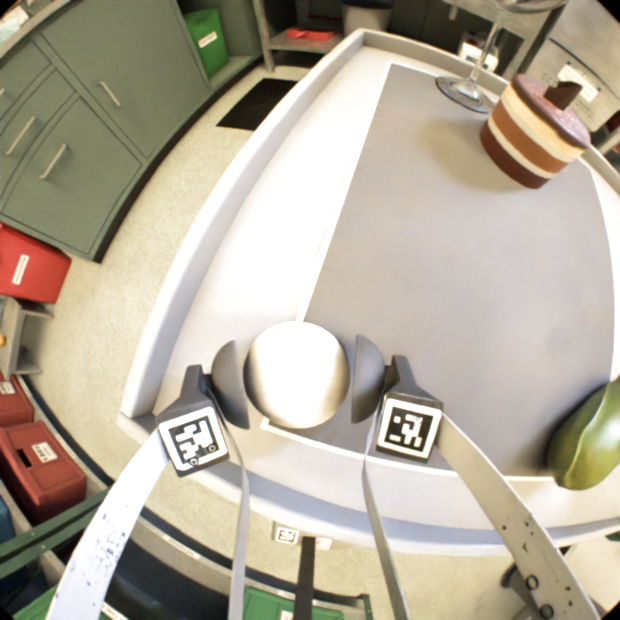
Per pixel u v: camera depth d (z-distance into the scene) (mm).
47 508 362
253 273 151
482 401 127
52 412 767
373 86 177
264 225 155
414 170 154
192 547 647
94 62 312
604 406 81
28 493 327
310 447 132
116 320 812
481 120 163
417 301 140
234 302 148
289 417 94
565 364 124
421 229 147
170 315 131
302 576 353
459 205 148
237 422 86
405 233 147
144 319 803
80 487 556
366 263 145
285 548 641
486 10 263
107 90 415
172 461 58
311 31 819
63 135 394
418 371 133
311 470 130
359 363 88
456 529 111
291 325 106
